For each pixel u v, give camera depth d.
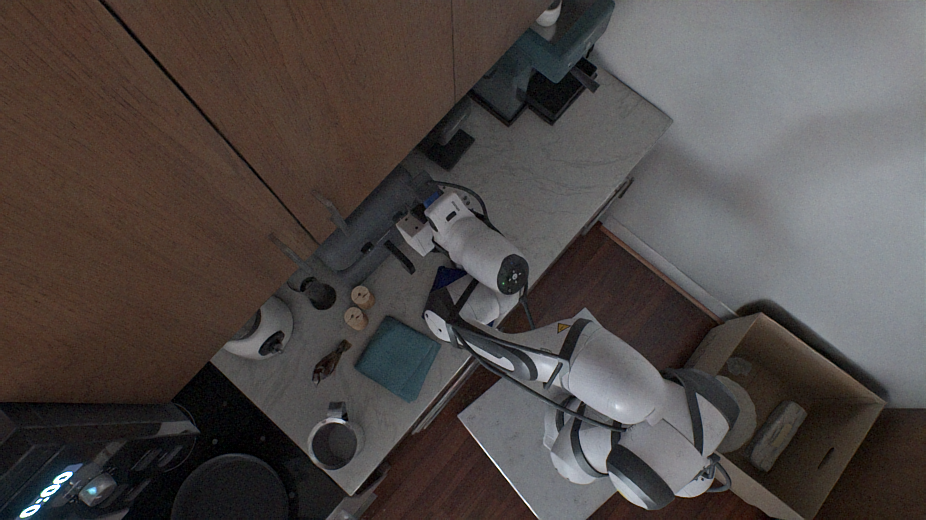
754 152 1.522
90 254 0.620
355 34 0.732
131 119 0.541
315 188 0.926
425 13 0.834
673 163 1.813
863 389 1.972
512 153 1.620
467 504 2.268
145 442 0.888
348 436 1.447
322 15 0.657
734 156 1.589
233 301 0.966
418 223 1.106
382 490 2.281
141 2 0.470
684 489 0.911
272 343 1.400
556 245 1.559
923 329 1.610
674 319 2.432
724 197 1.766
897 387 1.927
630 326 2.426
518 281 1.001
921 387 1.833
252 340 1.358
